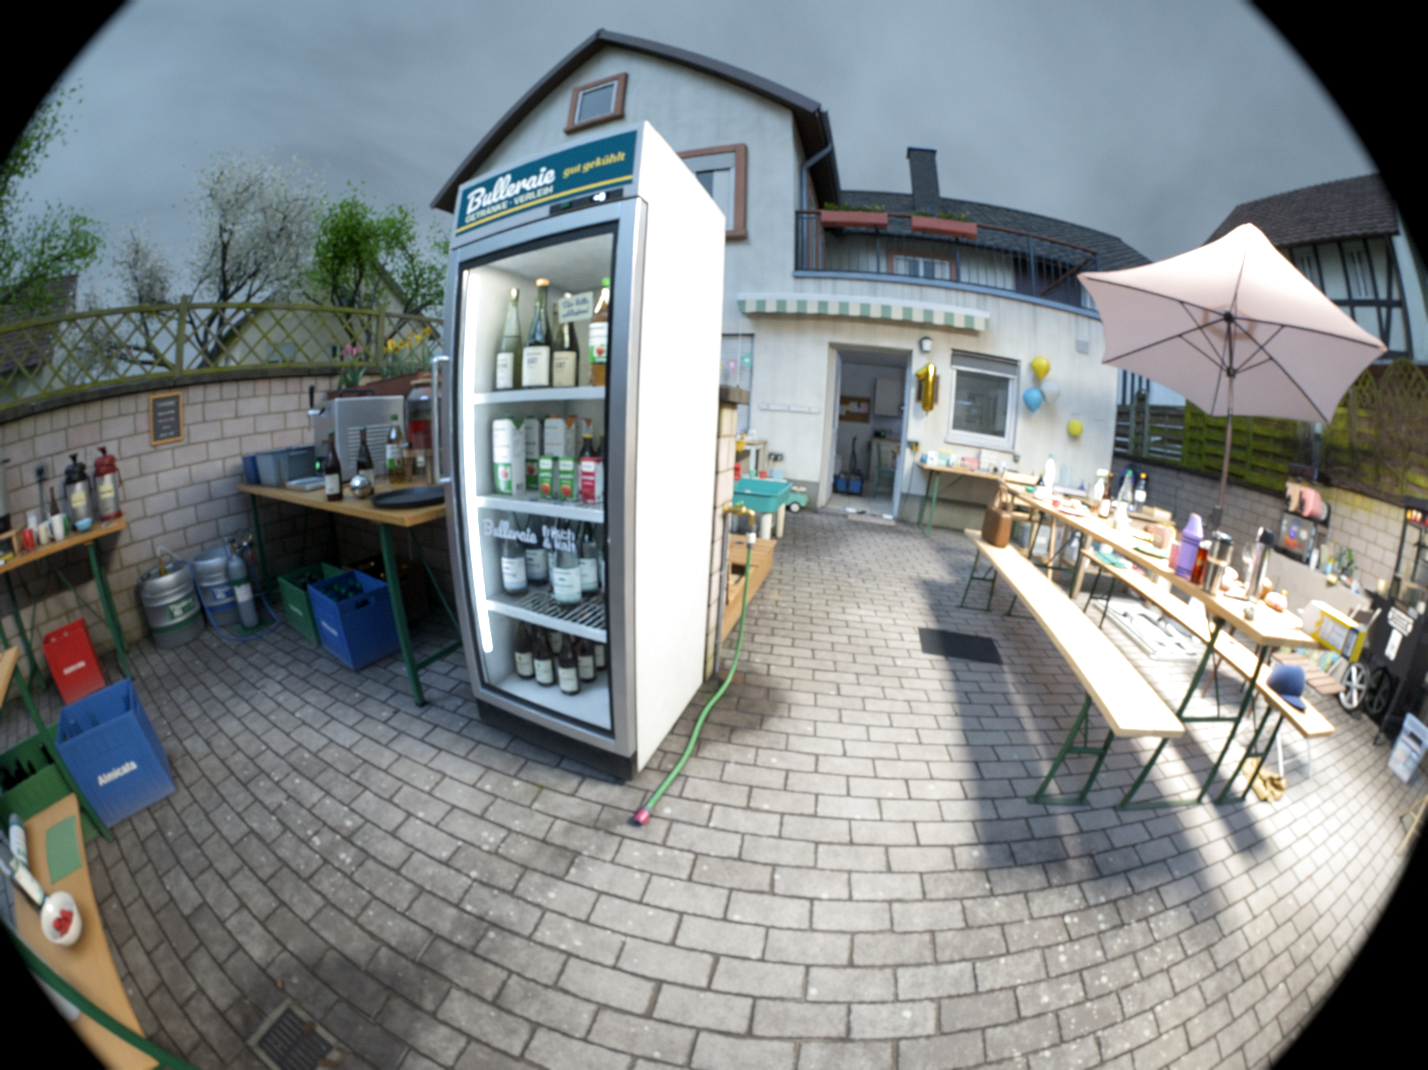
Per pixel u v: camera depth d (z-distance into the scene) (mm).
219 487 1774
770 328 4974
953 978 531
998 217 8146
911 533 4451
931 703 1587
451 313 995
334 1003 360
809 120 3975
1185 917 359
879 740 1395
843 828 1031
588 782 1194
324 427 1616
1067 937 517
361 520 2448
